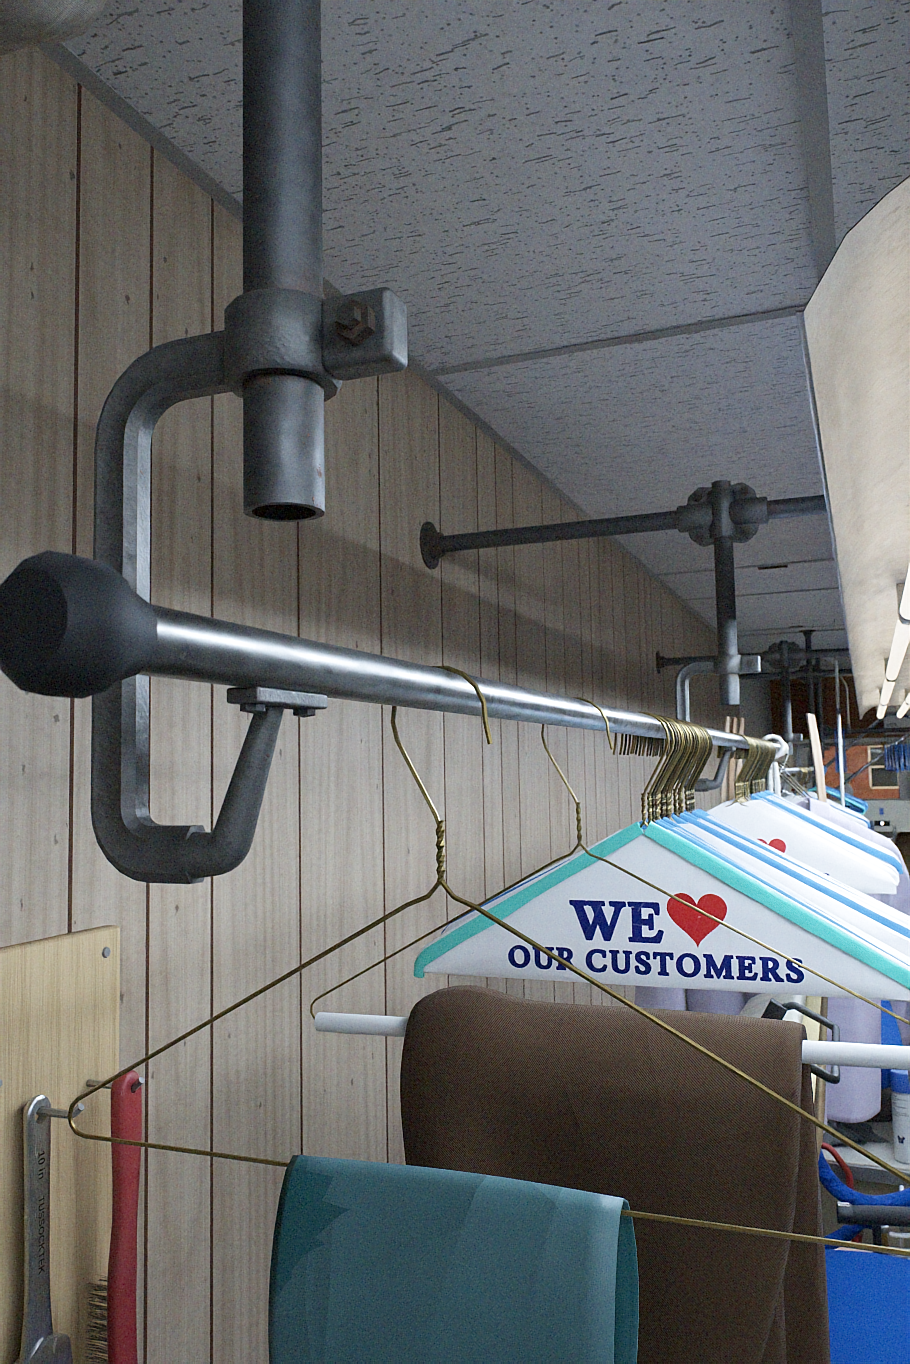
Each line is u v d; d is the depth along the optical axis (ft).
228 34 2.872
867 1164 9.292
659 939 2.790
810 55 2.991
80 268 3.020
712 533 4.804
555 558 7.637
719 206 3.812
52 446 2.880
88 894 2.930
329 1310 1.420
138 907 3.126
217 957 3.489
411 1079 2.146
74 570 0.770
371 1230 1.430
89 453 3.019
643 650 10.563
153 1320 3.102
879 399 2.410
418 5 2.776
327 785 4.255
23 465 2.776
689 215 3.869
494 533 5.213
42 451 2.844
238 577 3.715
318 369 1.090
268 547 3.914
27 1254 2.532
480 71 3.043
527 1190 1.392
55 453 2.890
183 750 3.368
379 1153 4.537
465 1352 1.346
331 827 4.270
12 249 2.775
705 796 14.106
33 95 2.875
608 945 2.839
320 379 1.109
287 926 3.914
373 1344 1.391
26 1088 2.616
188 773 3.388
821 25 2.870
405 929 4.896
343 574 4.475
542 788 7.062
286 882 3.922
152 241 3.344
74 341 2.993
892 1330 5.113
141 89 3.097
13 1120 2.572
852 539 3.545
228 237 3.758
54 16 1.881
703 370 5.374
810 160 3.511
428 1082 2.119
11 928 2.663
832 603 13.252
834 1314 5.278
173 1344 3.183
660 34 2.908
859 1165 9.314
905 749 18.029
